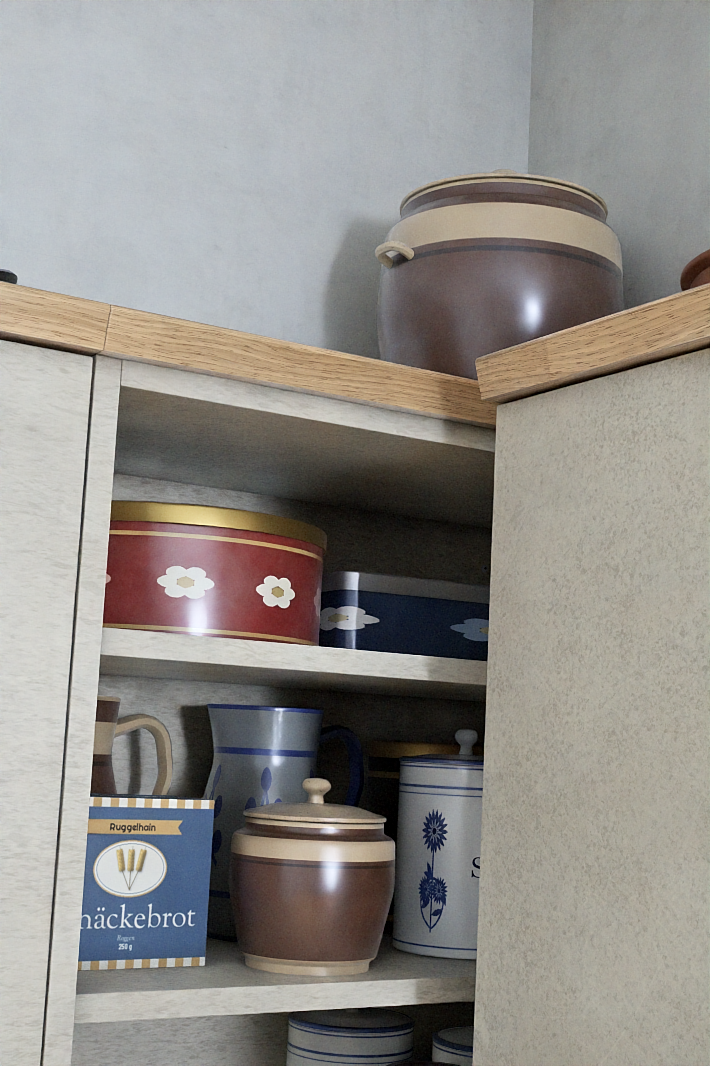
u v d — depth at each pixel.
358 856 1.072
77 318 0.954
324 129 1.484
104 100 1.361
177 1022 1.297
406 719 1.450
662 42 1.454
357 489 1.335
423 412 1.099
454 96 1.575
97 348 0.963
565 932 0.930
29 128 1.320
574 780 0.939
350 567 1.432
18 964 0.912
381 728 1.434
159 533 1.076
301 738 1.251
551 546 0.985
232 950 1.173
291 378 1.036
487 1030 0.984
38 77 1.329
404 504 1.404
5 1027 0.904
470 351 1.283
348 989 1.044
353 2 1.517
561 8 1.600
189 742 1.327
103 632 0.973
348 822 1.080
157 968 1.063
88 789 0.945
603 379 0.960
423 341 1.305
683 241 1.397
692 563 0.873
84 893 1.041
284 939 1.063
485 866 1.006
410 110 1.543
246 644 1.027
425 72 1.557
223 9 1.436
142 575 1.072
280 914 1.063
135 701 1.304
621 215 1.477
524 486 1.017
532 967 0.953
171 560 1.074
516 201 1.295
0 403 0.938
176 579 1.073
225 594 1.083
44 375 0.956
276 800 1.229
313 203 1.470
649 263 1.433
